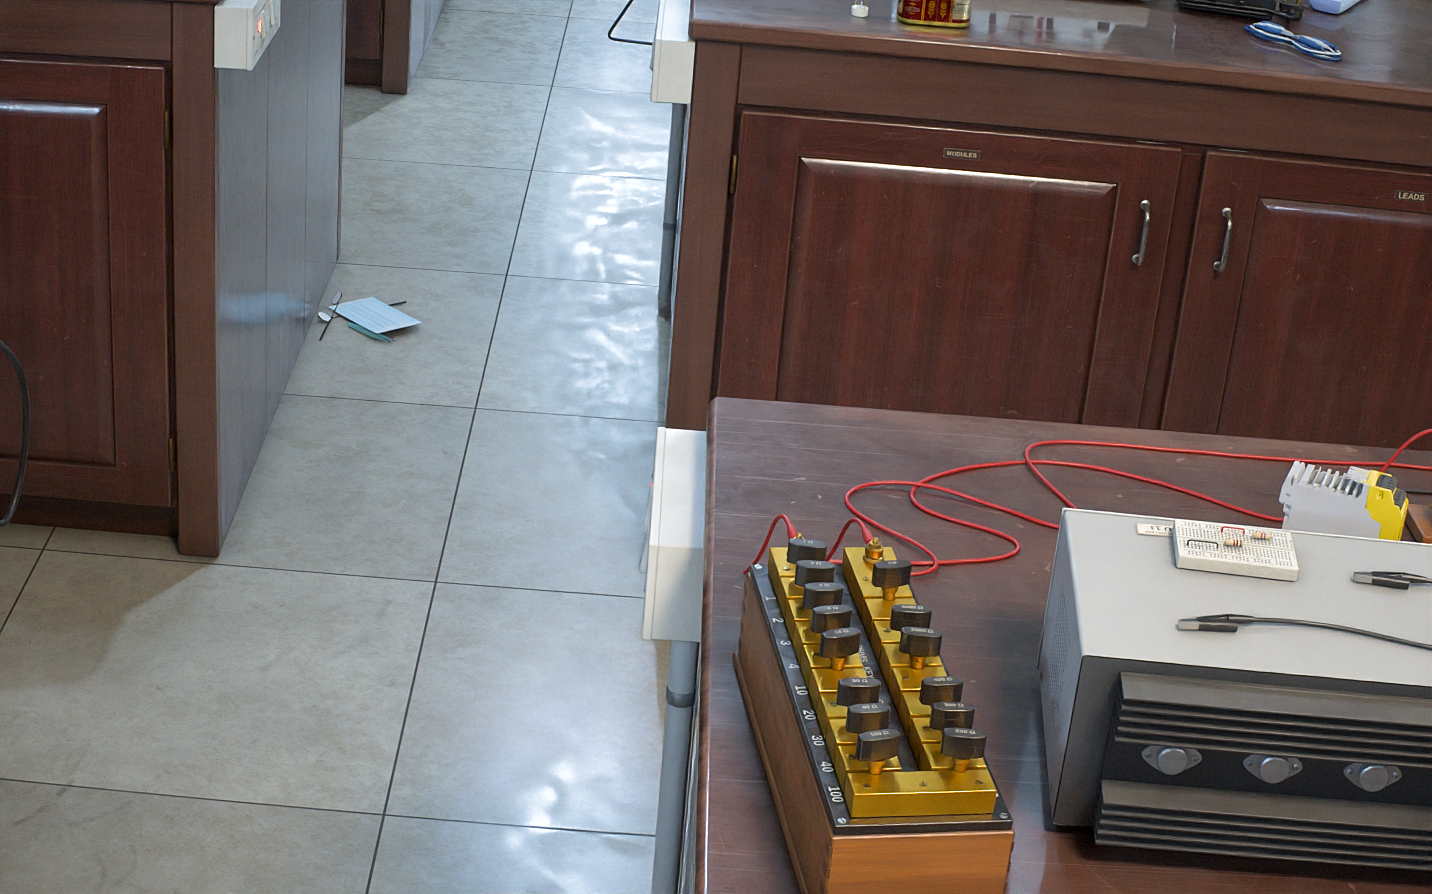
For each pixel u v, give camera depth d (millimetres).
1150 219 3254
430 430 3978
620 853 2956
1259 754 1447
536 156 5232
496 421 4028
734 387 3369
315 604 3438
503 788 3062
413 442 3933
